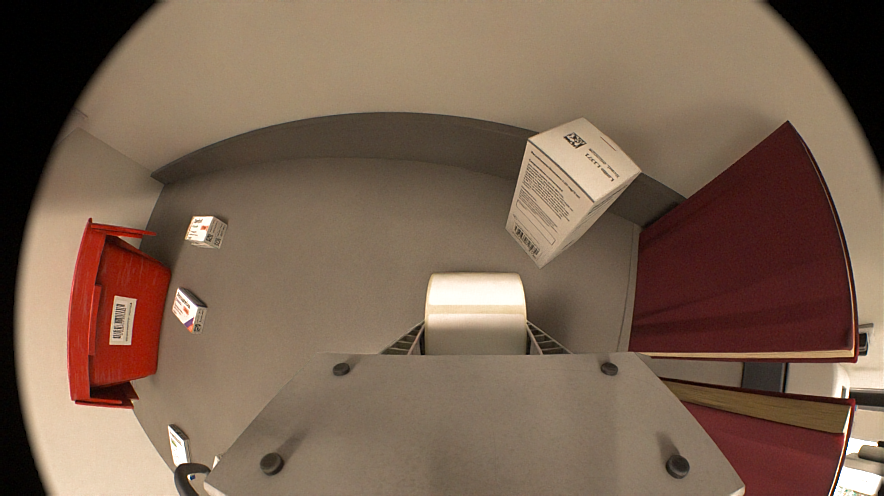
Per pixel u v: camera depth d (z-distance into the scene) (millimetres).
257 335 252
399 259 250
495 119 185
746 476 74
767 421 64
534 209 175
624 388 65
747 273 88
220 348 255
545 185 142
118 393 160
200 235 235
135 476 258
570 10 58
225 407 248
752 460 71
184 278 272
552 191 141
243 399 247
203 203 284
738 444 87
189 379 255
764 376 170
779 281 61
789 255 52
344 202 260
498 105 167
